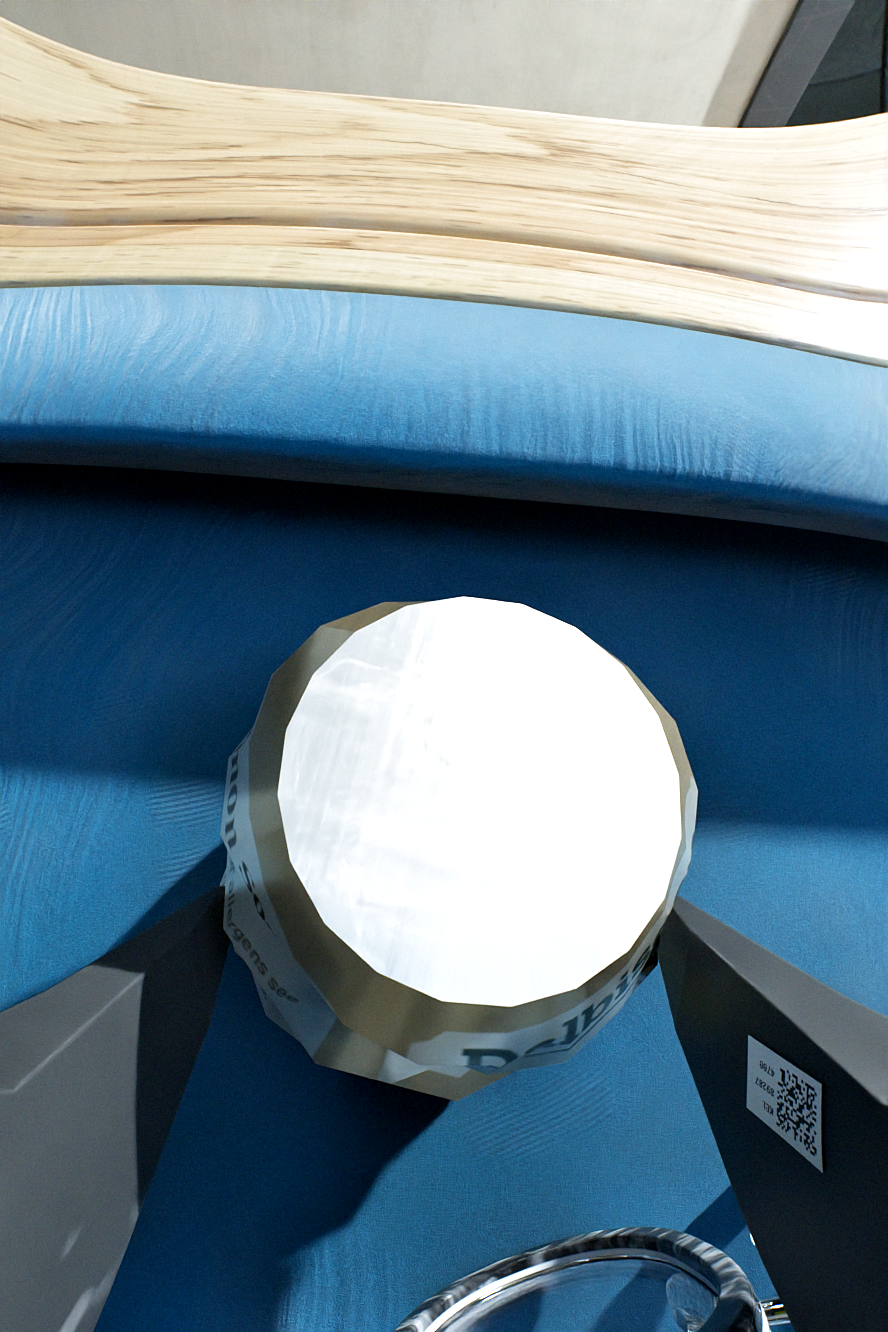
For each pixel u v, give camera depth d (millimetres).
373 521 189
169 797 158
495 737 100
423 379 157
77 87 195
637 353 162
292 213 176
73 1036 78
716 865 158
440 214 177
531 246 174
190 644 173
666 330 165
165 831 155
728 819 162
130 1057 90
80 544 183
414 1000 90
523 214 179
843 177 196
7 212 175
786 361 165
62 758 161
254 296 163
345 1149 134
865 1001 147
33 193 177
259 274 165
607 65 969
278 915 96
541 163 191
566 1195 132
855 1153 67
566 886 95
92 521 185
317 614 178
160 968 97
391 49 966
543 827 97
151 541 184
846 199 192
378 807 95
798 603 186
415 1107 137
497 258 171
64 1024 80
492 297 165
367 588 181
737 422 157
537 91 998
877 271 180
